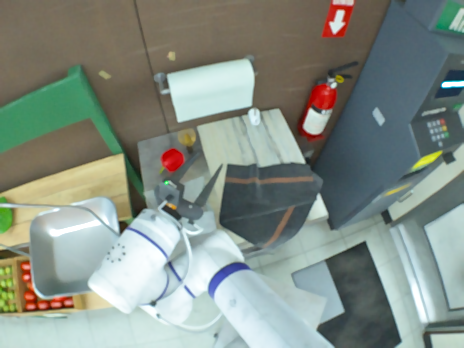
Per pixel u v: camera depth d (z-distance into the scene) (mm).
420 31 632
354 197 1388
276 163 1022
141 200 1551
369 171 1197
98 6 525
